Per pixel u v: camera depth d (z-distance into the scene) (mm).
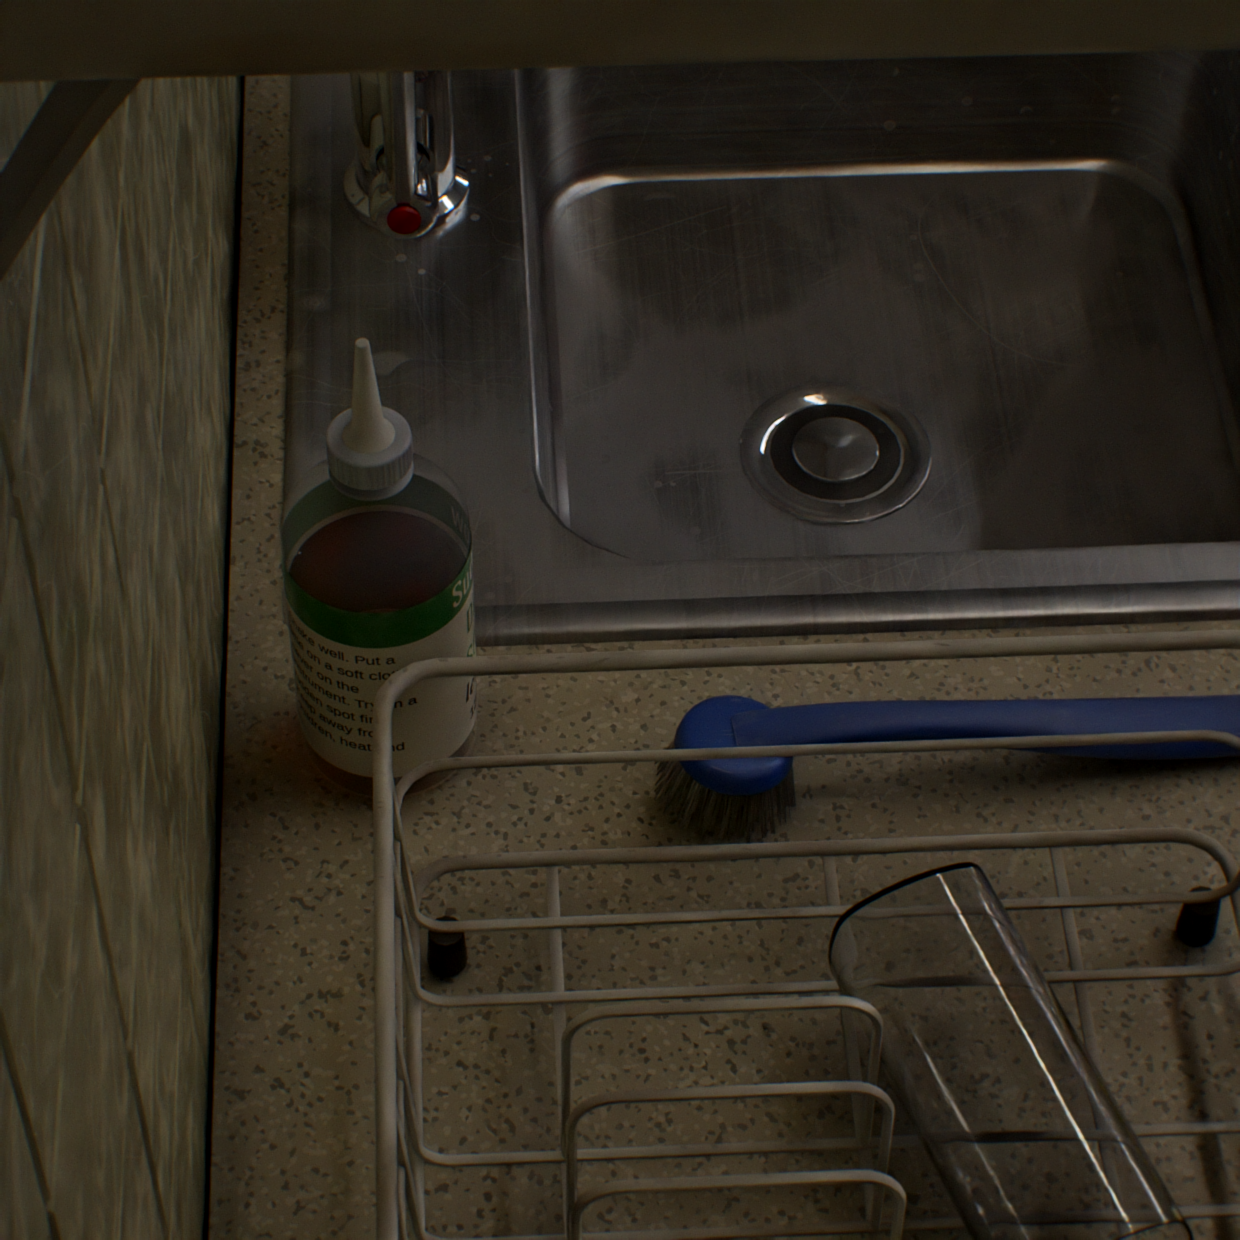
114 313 832
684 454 1444
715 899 1076
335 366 1238
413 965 1002
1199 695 1138
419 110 1246
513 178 1311
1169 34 276
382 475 995
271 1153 1009
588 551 1176
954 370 1482
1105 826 1099
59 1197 666
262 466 1205
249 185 1309
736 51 275
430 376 1235
